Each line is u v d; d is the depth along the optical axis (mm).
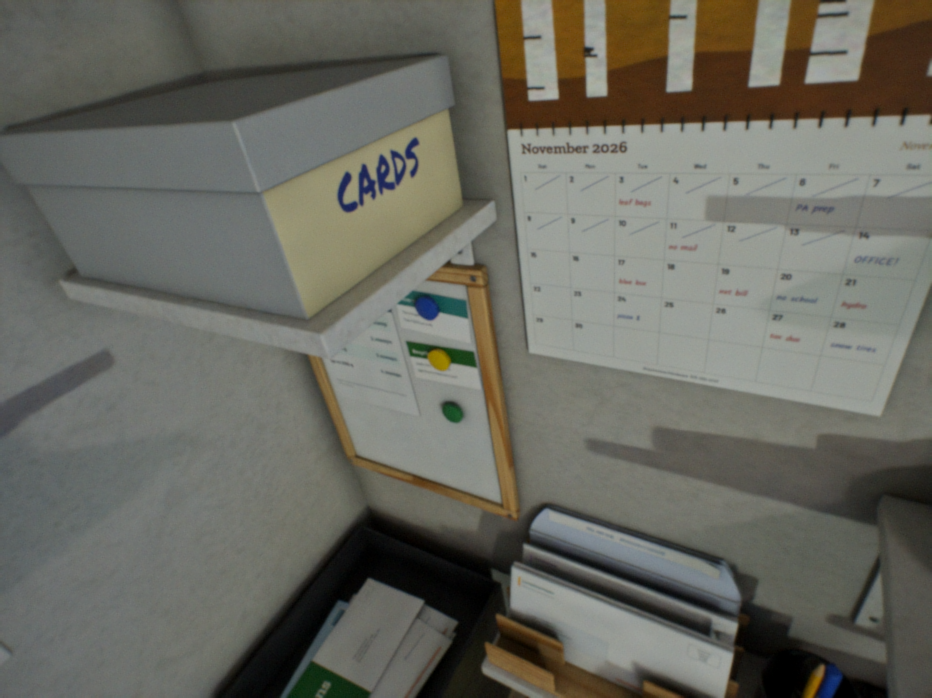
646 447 521
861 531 456
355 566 853
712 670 535
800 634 562
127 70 472
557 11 344
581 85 362
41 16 414
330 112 297
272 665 725
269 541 716
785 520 489
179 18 503
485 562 808
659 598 579
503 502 670
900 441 396
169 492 576
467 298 516
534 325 497
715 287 394
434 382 613
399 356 616
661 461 522
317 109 289
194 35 510
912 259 325
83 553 509
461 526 782
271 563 726
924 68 276
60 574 495
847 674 561
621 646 583
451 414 614
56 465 476
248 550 687
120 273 399
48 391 461
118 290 401
